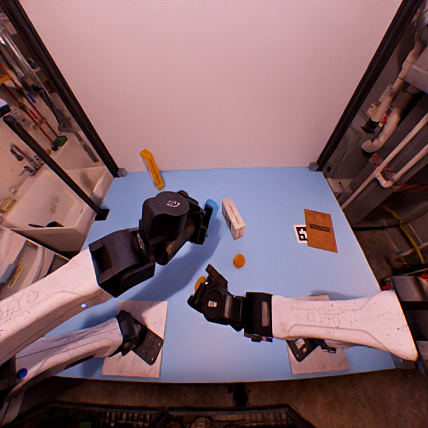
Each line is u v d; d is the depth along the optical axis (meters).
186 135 0.752
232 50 0.509
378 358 0.445
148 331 0.488
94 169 0.997
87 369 0.448
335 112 0.667
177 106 0.648
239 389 1.021
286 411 0.905
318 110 0.662
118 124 0.695
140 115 0.670
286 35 0.477
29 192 0.883
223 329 0.504
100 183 0.908
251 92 0.612
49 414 0.896
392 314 0.161
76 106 0.600
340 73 0.554
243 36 0.481
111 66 0.528
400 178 0.866
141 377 0.441
